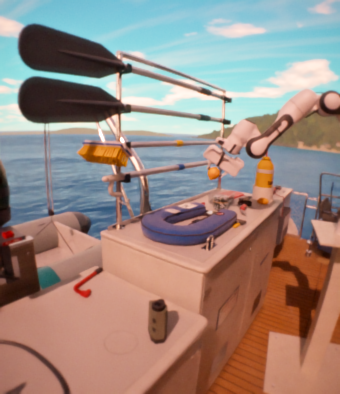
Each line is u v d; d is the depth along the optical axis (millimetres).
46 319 744
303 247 3048
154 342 678
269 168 1648
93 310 810
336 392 1146
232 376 1310
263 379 1275
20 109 681
